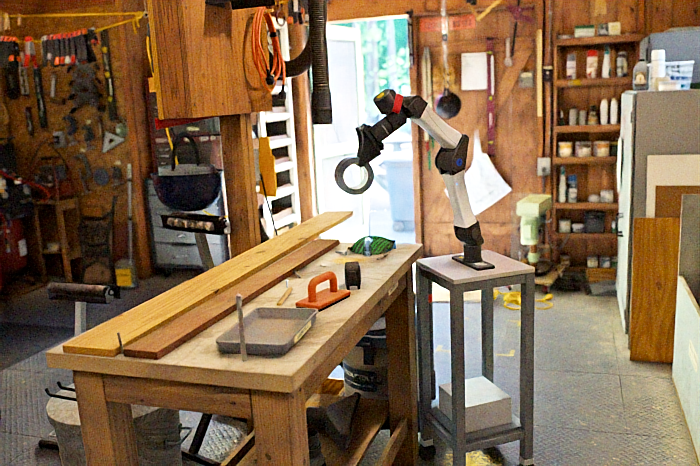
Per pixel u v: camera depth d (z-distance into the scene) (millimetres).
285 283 1999
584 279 4919
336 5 5281
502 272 2220
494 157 5264
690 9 4589
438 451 2658
